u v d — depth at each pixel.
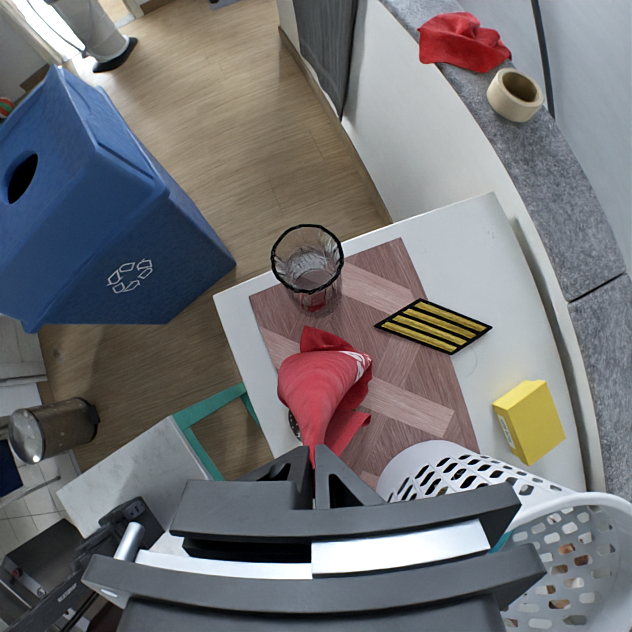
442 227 0.463
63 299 0.568
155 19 1.396
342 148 1.243
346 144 1.204
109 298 0.749
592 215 0.386
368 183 1.171
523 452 0.383
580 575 0.202
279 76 1.290
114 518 0.448
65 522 1.170
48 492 1.264
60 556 0.963
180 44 1.356
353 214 1.224
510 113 0.388
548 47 0.851
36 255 0.450
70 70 1.427
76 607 0.775
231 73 1.311
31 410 0.940
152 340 1.255
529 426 0.384
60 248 0.482
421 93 0.548
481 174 0.505
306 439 0.135
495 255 0.455
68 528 1.146
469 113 0.445
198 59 1.336
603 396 0.371
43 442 0.908
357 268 0.466
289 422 0.432
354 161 1.212
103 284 0.676
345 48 0.704
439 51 0.416
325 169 1.243
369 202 1.222
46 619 0.214
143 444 0.518
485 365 0.447
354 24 0.619
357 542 0.057
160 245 0.725
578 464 0.422
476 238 0.459
